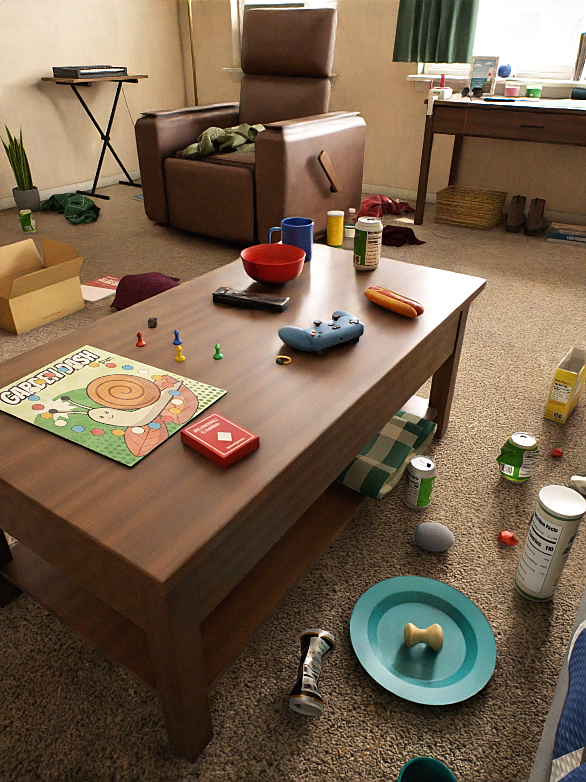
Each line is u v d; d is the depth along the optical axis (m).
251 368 0.993
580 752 0.483
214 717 0.923
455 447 1.535
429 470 1.268
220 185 2.693
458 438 1.570
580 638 0.585
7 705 0.937
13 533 0.880
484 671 0.973
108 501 0.707
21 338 2.073
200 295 1.272
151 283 2.254
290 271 1.279
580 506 1.014
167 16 4.207
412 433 1.365
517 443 1.359
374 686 0.968
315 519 1.174
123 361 1.004
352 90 3.790
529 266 2.758
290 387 0.940
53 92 3.663
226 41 4.154
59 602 0.999
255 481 0.741
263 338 1.092
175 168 2.813
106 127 4.059
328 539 1.127
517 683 0.974
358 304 1.234
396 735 0.901
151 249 2.947
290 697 0.901
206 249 2.952
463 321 1.396
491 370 1.892
